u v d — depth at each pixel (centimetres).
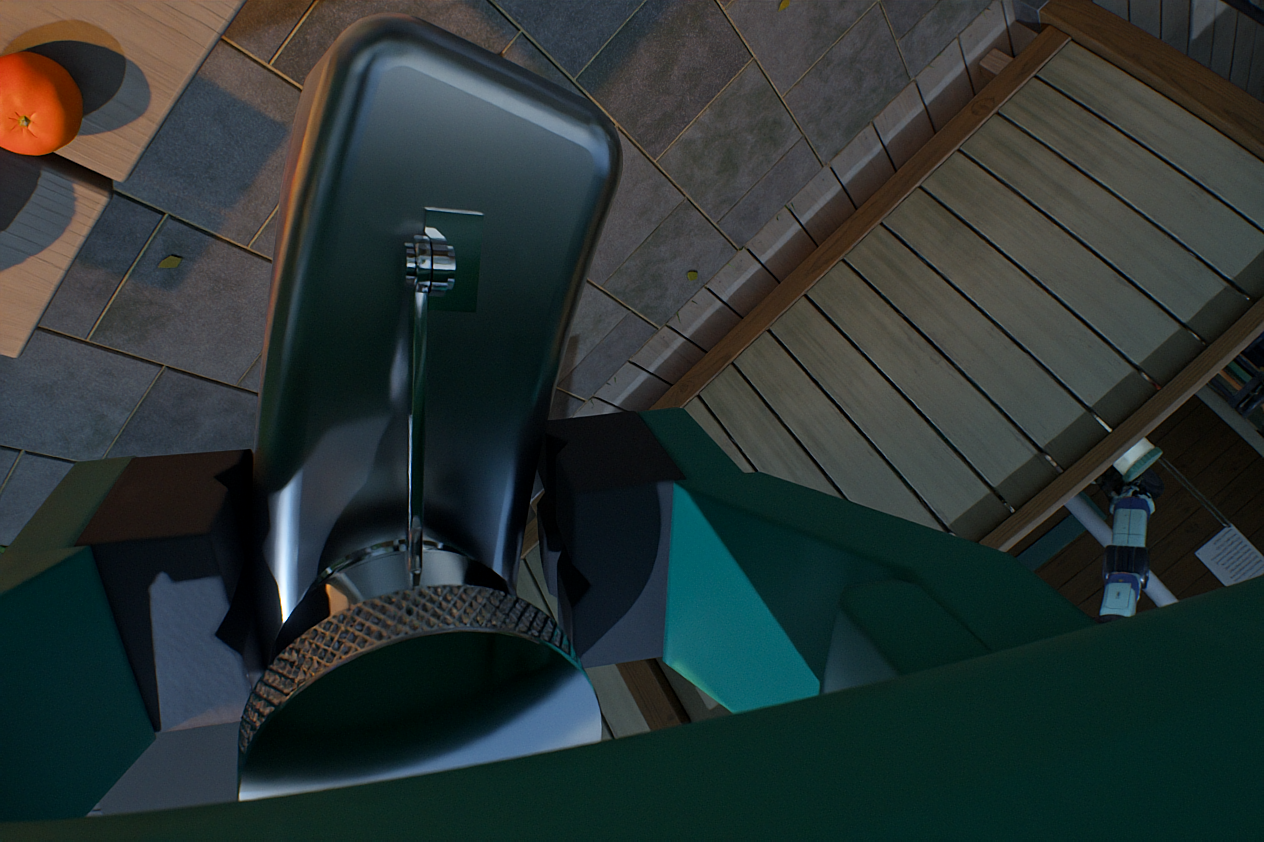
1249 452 302.2
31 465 134.8
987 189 168.0
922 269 172.5
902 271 175.1
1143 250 145.6
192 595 5.1
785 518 5.1
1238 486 301.9
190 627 5.2
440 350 5.4
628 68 138.0
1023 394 153.2
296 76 110.0
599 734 5.2
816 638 5.1
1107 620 135.7
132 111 37.8
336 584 5.1
